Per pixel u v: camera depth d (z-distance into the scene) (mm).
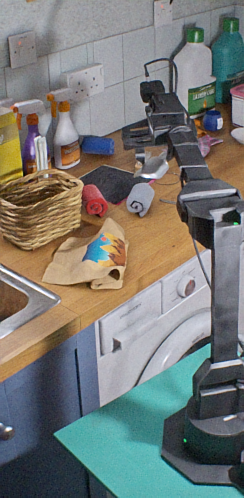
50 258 1513
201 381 1109
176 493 1111
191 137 1186
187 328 1669
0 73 1751
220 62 2304
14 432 1278
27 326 1300
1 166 1681
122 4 2004
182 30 2248
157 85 1381
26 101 1760
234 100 2141
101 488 1653
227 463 1146
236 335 1093
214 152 2004
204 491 1113
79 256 1483
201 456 1151
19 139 1877
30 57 1796
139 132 1370
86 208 1645
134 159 1972
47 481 1482
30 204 1636
